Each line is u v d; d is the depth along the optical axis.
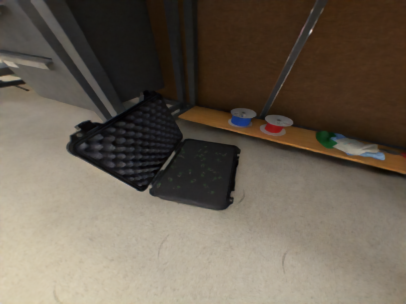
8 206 0.581
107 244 0.498
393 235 0.567
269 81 0.848
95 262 0.459
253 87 0.913
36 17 0.354
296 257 0.495
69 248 0.484
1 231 0.512
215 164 0.673
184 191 0.553
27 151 0.828
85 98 0.555
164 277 0.439
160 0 0.736
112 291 0.411
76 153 0.318
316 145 0.772
